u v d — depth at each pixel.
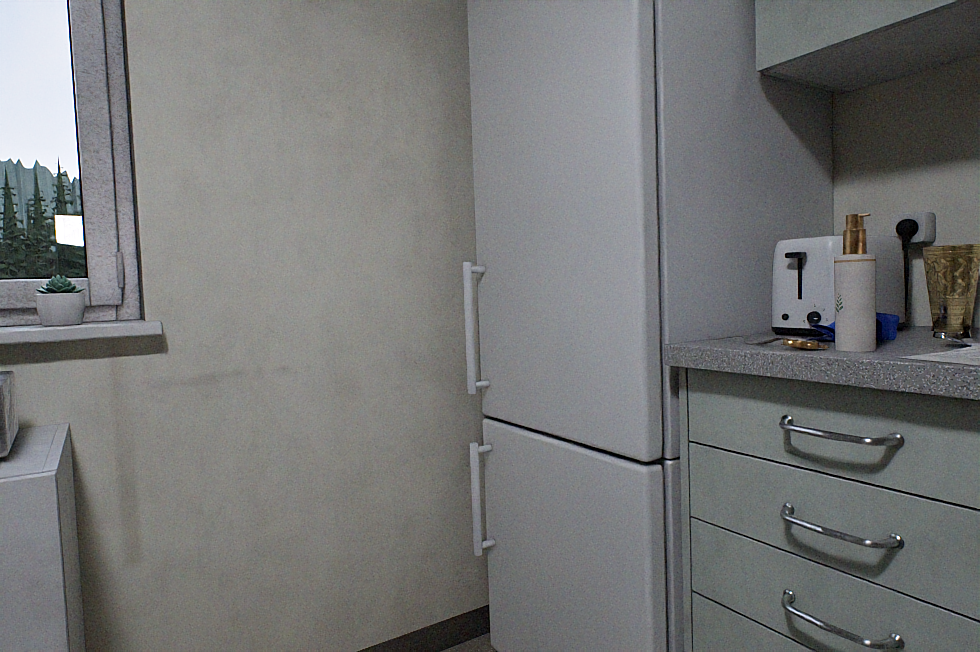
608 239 1.211
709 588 1.140
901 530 0.855
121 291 1.422
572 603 1.376
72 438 1.281
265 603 1.497
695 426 1.146
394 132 1.644
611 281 1.211
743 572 1.076
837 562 0.934
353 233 1.591
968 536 0.788
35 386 1.246
